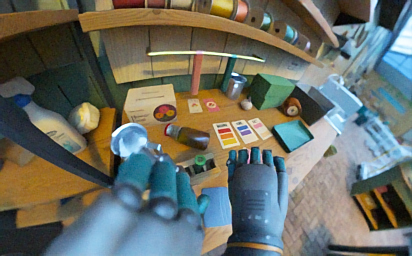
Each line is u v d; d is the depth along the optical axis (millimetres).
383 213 858
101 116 349
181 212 54
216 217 243
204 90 581
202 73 490
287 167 387
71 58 198
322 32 415
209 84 583
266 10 332
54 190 156
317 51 506
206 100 526
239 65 534
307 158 437
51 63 165
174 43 335
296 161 414
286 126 536
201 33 343
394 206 717
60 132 172
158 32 282
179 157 333
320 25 340
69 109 295
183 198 69
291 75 786
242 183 136
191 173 268
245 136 436
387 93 3776
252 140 431
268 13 288
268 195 114
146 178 52
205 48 399
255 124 493
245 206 113
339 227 928
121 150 241
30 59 114
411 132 2689
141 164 55
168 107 350
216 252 727
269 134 473
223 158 362
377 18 515
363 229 880
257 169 142
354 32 582
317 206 1122
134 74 351
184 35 326
